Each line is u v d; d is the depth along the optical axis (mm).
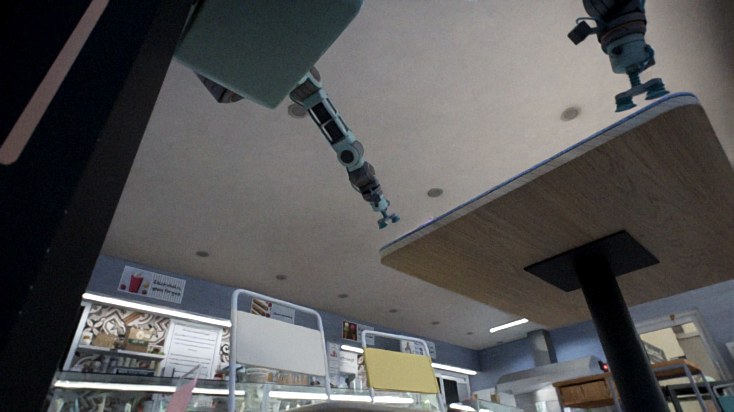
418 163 4477
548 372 9070
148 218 5119
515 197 687
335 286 7166
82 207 233
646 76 3626
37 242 206
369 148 4237
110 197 257
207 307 6530
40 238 208
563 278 972
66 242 220
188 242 5659
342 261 6370
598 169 634
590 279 881
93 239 240
